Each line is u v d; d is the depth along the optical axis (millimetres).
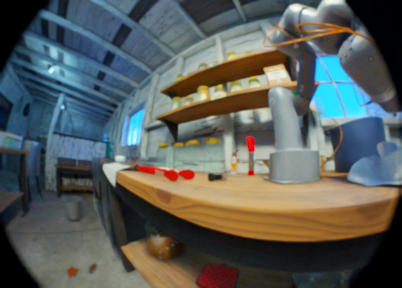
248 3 494
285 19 107
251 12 596
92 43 846
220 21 823
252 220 94
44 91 1290
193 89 916
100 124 4427
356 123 110
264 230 83
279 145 247
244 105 621
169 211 163
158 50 1346
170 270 364
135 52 1311
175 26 933
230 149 736
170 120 939
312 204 67
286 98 227
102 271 321
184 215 145
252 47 767
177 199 156
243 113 802
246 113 788
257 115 736
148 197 200
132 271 440
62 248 278
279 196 119
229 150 739
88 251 432
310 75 188
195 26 862
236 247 127
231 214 108
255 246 111
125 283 309
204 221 125
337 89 326
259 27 666
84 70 1343
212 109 718
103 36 814
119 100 2782
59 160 1103
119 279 322
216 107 687
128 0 422
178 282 286
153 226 541
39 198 589
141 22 792
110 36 864
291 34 127
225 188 203
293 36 131
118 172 328
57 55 644
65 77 1271
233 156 564
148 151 1480
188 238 180
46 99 1643
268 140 676
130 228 828
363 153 91
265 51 418
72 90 1803
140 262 376
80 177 1646
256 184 227
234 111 718
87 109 3045
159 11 679
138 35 997
